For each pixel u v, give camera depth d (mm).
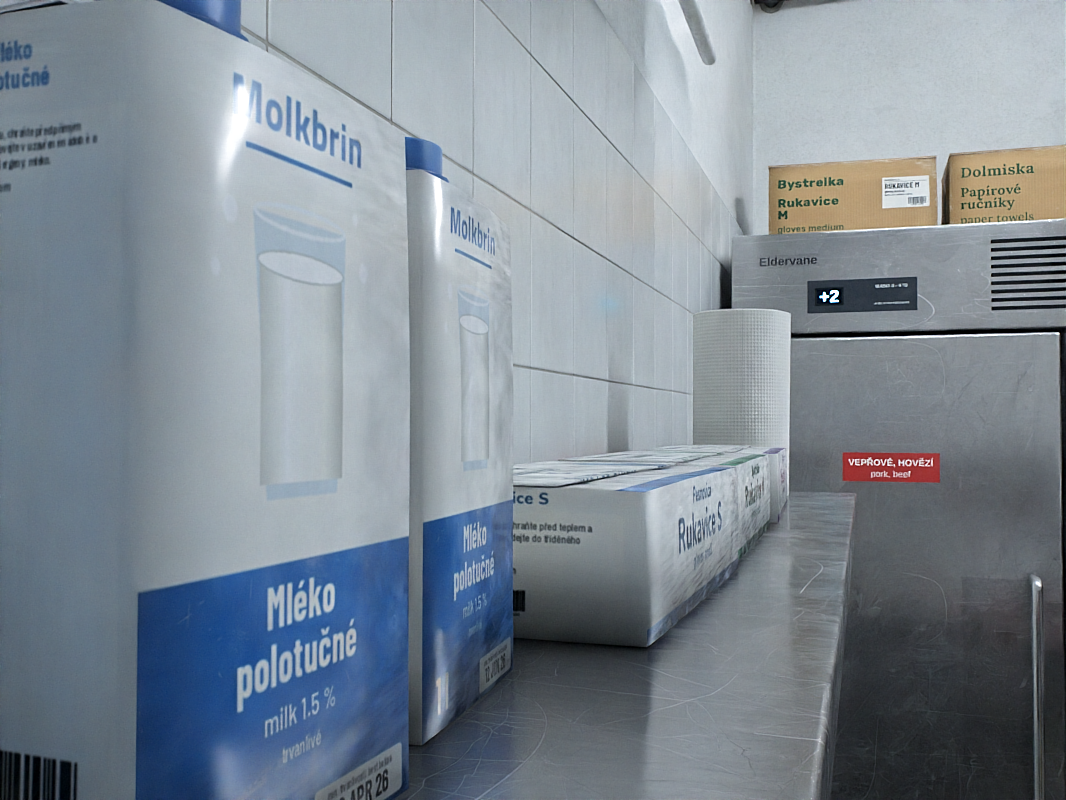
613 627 416
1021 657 2034
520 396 952
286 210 207
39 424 177
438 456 299
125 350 170
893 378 2122
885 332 2145
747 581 587
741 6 2755
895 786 2101
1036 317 2041
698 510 512
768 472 885
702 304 2028
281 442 204
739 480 688
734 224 2540
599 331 1238
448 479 307
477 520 333
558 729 303
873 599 2123
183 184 179
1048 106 2787
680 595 470
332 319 222
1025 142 2803
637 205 1451
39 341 177
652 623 419
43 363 177
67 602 173
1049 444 2028
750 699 336
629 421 1392
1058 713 2011
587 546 421
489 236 350
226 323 189
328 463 219
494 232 356
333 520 221
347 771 226
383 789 240
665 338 1648
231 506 190
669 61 1721
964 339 2081
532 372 987
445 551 304
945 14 2875
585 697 339
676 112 1783
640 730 302
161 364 173
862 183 2436
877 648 2118
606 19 1287
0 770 179
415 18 734
